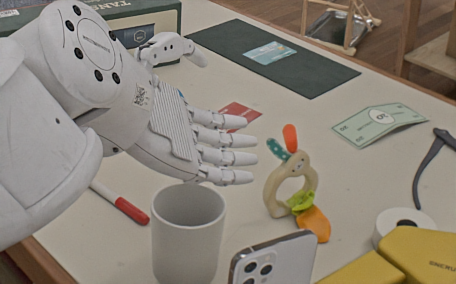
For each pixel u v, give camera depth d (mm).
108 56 461
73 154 399
